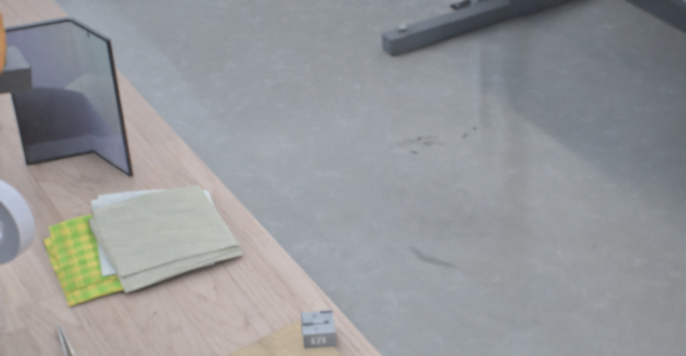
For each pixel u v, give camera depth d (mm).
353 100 3312
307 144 3150
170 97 3380
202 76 3465
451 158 3061
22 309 1222
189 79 3455
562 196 2905
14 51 1104
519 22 3617
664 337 2494
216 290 1229
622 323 2535
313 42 3589
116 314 1208
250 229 1308
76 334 1187
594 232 2786
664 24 3557
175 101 3361
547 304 2596
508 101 3263
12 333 1194
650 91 3263
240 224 1317
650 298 2593
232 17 3747
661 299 2588
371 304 2628
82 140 1435
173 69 3507
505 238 2787
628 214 2833
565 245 2754
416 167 3037
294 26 3677
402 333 2548
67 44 1375
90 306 1220
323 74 3435
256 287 1229
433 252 2760
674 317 2540
